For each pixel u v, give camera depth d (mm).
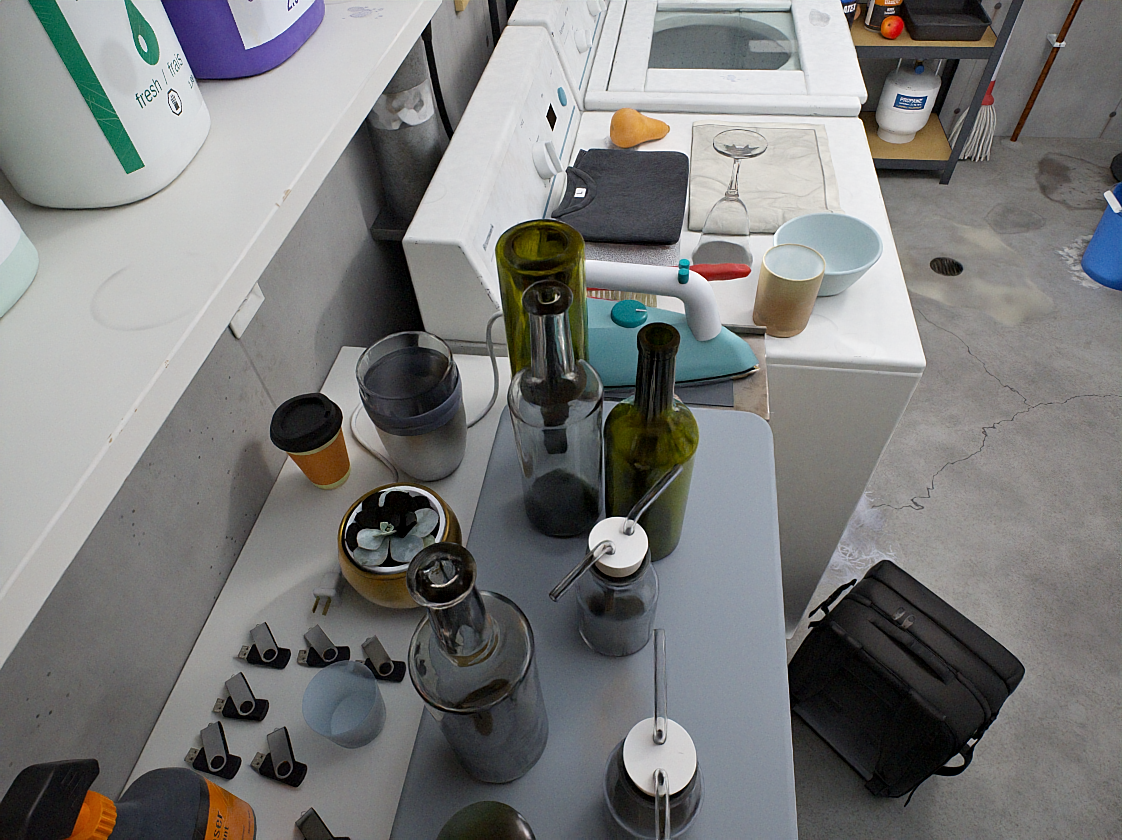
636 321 770
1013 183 2797
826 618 1273
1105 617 1637
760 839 507
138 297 349
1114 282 2348
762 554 655
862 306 1011
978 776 1435
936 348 2226
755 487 704
